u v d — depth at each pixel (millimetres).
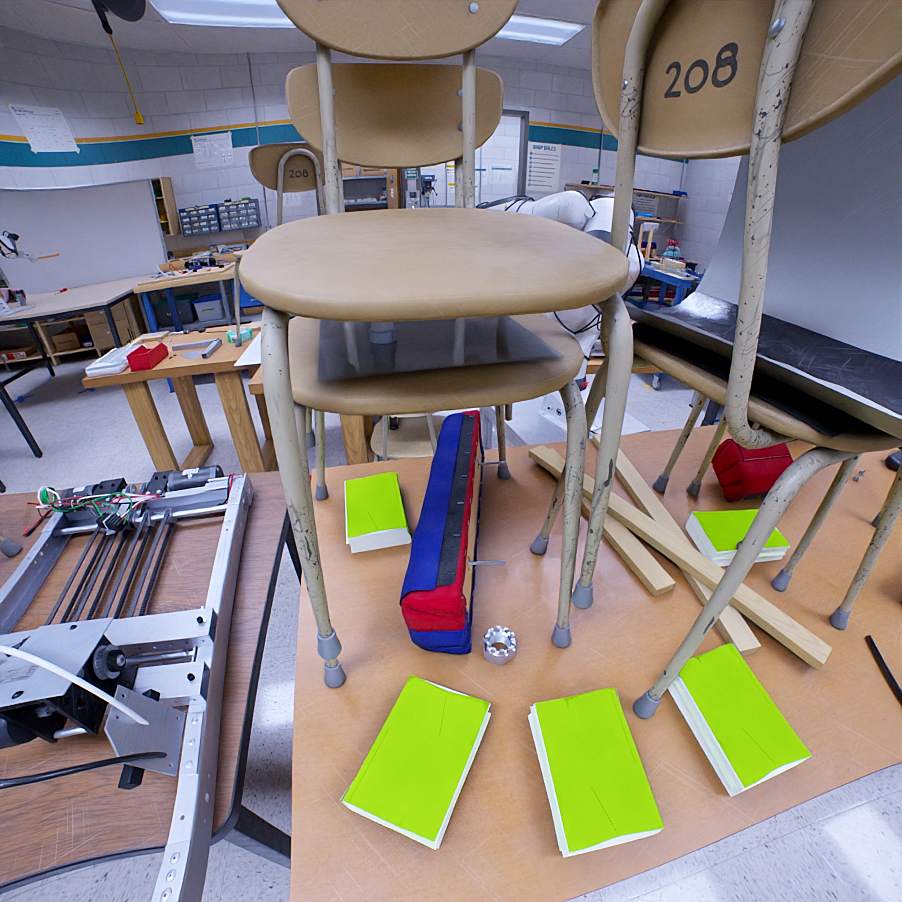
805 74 204
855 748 441
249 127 3647
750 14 217
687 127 285
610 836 361
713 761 444
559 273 317
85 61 3064
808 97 206
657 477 971
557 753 443
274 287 280
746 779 395
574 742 453
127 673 460
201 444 2379
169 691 451
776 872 803
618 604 672
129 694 396
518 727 507
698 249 4852
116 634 509
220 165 3783
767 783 418
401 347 460
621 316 351
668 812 404
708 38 241
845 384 390
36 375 3724
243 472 2023
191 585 688
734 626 599
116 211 3086
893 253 391
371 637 623
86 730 381
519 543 795
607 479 435
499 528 829
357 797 396
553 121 4179
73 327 4120
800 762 422
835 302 448
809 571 705
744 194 530
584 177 4606
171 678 466
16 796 397
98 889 776
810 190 450
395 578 722
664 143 314
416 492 923
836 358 429
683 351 462
